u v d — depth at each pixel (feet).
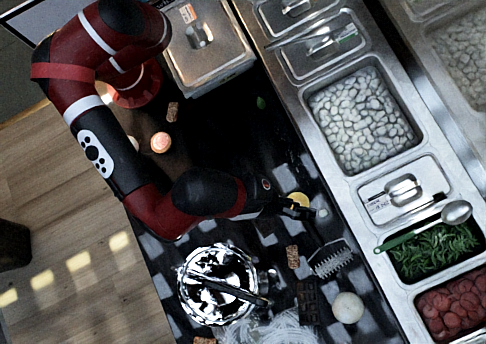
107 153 3.157
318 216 4.889
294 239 4.900
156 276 5.155
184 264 4.421
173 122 5.449
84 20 3.112
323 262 4.793
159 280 5.139
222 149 5.256
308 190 4.961
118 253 8.399
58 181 8.935
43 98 9.354
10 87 9.580
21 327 8.550
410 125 4.602
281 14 4.914
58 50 3.154
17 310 8.630
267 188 3.111
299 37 4.839
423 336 4.077
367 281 4.667
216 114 5.350
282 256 4.895
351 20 4.736
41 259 8.713
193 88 5.115
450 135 4.321
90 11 3.117
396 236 4.392
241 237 5.027
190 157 5.323
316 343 4.664
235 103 5.323
